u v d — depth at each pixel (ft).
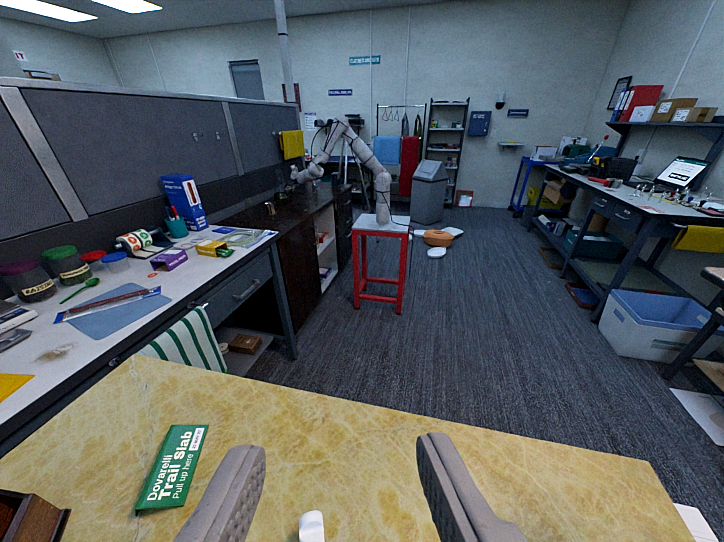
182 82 15.711
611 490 1.158
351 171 15.895
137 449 1.312
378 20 12.067
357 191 13.985
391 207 14.908
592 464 1.249
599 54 10.832
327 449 1.317
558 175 9.275
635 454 3.872
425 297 7.373
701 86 6.680
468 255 9.636
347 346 5.789
